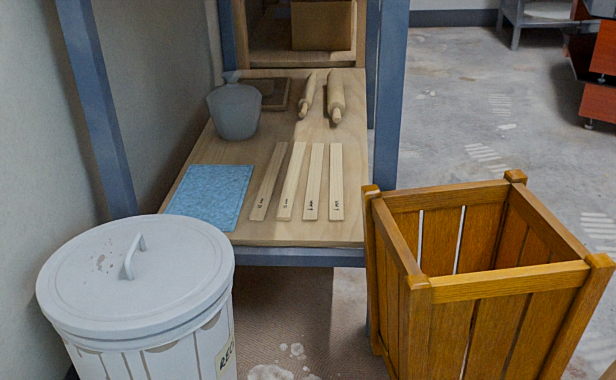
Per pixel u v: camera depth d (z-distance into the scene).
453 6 3.378
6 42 0.884
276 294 1.423
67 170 1.085
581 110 2.120
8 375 0.907
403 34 0.905
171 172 1.705
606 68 1.997
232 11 2.074
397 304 0.983
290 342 1.280
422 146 2.095
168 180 1.678
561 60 2.843
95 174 1.203
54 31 1.027
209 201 1.336
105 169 1.096
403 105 2.435
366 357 1.234
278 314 1.360
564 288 0.870
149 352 0.847
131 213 1.153
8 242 0.902
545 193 1.778
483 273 0.842
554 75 2.665
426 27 3.454
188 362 0.896
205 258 0.932
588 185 1.808
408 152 2.059
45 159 1.006
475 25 3.423
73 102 1.103
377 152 1.024
